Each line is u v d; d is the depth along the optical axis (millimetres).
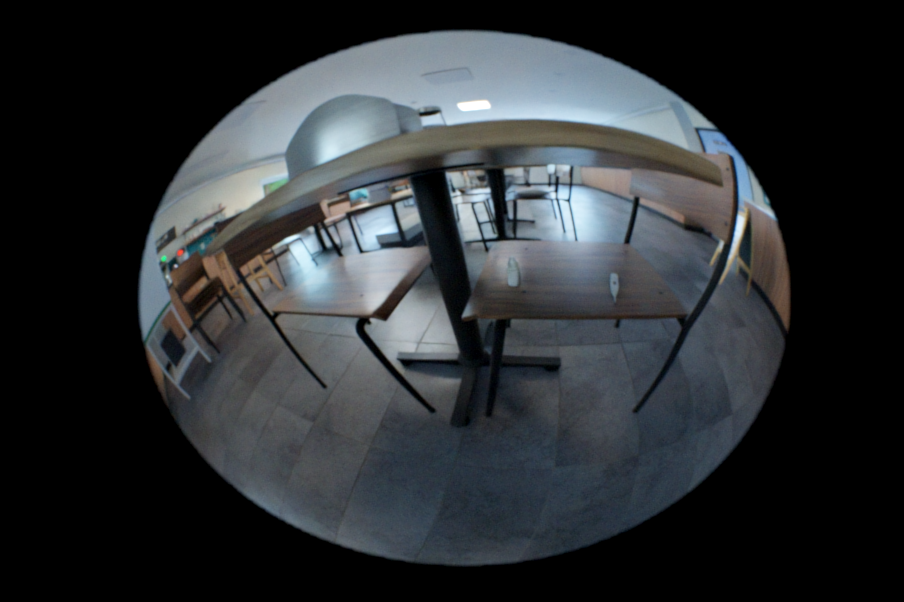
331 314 477
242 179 2248
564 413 589
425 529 237
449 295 586
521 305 409
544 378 729
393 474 450
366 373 850
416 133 103
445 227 473
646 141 71
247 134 982
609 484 297
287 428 571
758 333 413
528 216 2643
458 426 604
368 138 140
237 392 703
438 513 311
